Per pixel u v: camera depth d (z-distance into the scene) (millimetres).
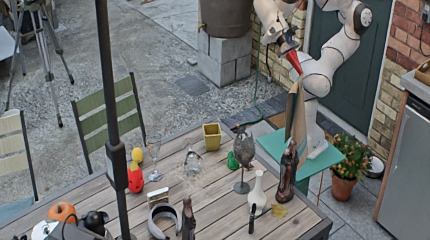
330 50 1909
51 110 3915
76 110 2286
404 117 2523
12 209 2247
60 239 1316
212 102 4022
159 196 1888
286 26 1727
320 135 2134
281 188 1927
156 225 1849
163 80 4269
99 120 2400
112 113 1437
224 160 2150
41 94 4104
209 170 2096
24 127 2237
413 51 2937
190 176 2062
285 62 4093
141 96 4059
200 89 4154
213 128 2197
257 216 1902
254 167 2121
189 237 1621
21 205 2275
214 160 2147
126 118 2518
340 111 3852
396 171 2712
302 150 1914
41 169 3336
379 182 3348
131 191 1953
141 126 2601
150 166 2105
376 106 3403
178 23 5253
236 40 4040
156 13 5475
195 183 2031
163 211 1873
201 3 3883
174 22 5274
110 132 1477
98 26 1267
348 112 3778
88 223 1509
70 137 3619
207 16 3889
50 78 3542
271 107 3990
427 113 2379
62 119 3806
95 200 1941
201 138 2264
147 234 1814
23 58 4284
